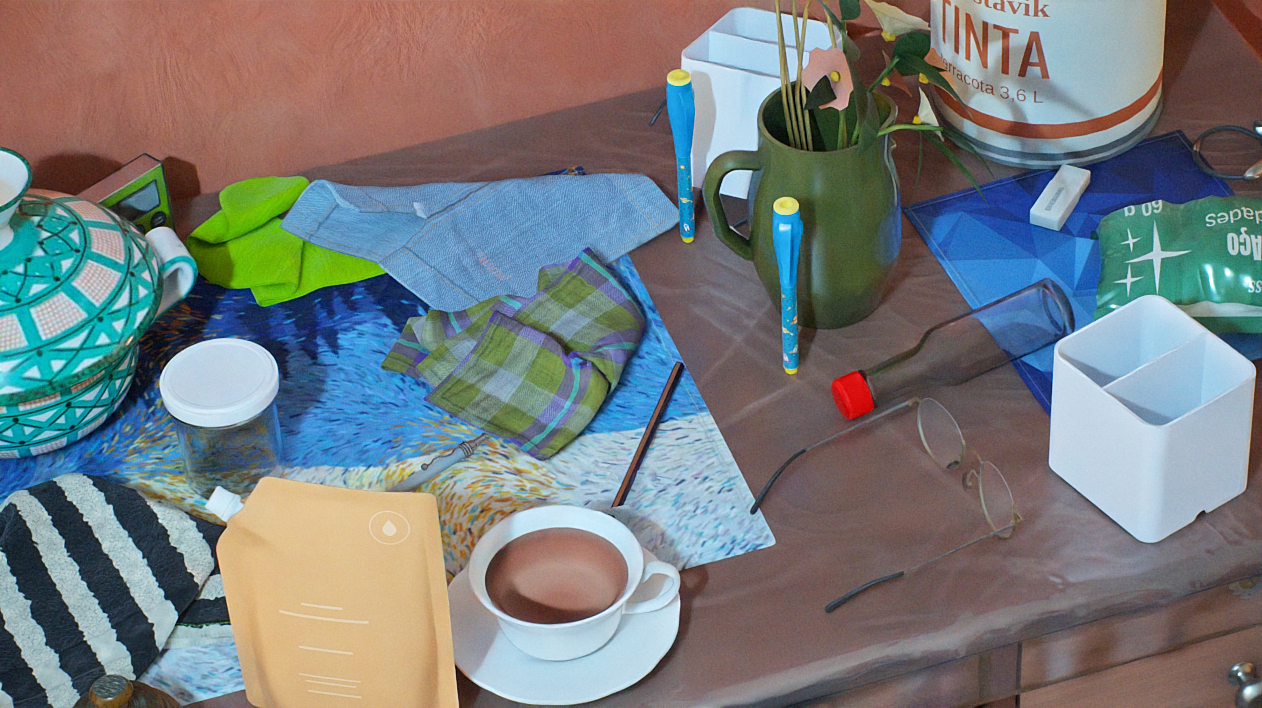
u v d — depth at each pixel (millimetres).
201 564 2095
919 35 2044
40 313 2135
